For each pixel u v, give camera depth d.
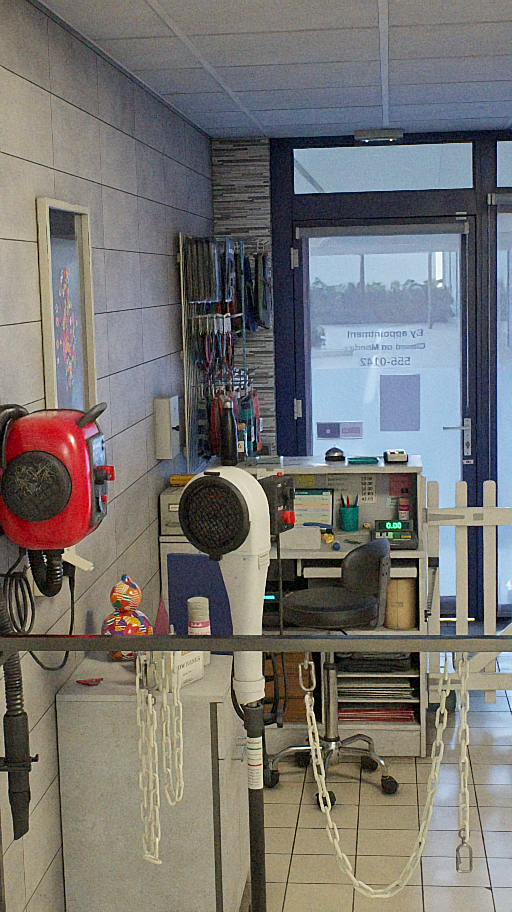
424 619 5.456
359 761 5.057
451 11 3.677
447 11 3.676
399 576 4.992
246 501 3.056
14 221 3.192
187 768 3.499
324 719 4.811
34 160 3.379
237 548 3.083
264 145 6.742
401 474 5.427
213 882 3.534
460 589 5.449
